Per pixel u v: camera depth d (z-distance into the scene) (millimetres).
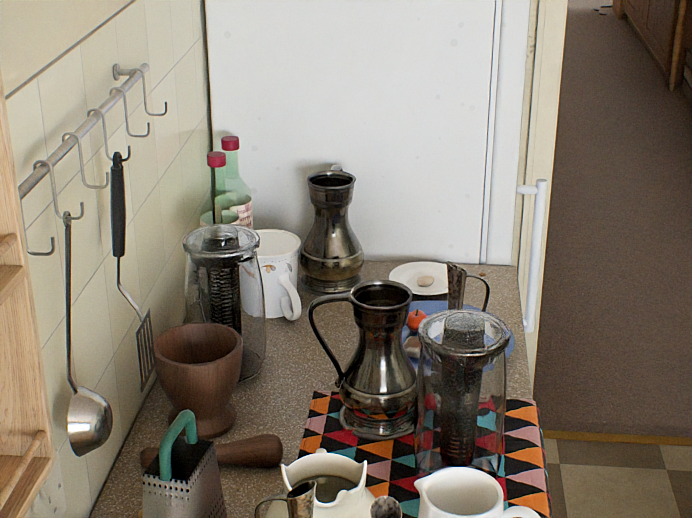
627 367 3520
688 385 3420
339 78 2004
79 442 1227
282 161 2087
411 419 1613
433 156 2054
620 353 3603
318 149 2070
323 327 1898
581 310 3882
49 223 1243
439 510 1233
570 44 7462
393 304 1586
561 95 6341
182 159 1874
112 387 1515
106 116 1439
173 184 1818
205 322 1628
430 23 1944
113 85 1464
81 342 1373
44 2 1216
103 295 1457
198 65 1968
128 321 1582
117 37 1473
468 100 1999
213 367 1518
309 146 2069
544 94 2632
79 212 1346
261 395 1696
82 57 1334
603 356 3585
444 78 1986
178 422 1208
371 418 1569
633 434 3173
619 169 5206
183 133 1874
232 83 2028
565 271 4176
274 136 2066
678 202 4821
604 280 4104
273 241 1923
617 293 4005
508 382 1731
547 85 2621
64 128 1280
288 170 2094
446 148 2044
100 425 1235
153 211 1697
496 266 2124
